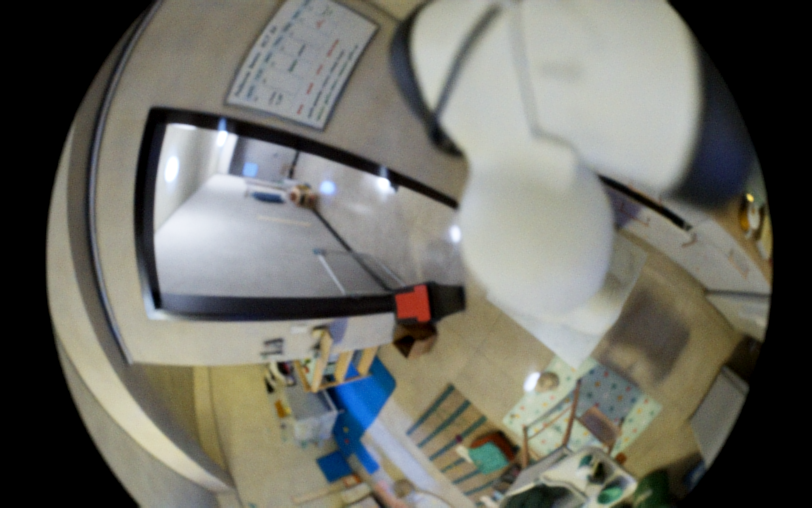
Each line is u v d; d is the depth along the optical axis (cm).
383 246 252.2
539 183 7.8
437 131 11.7
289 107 65.1
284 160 629.5
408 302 148.1
